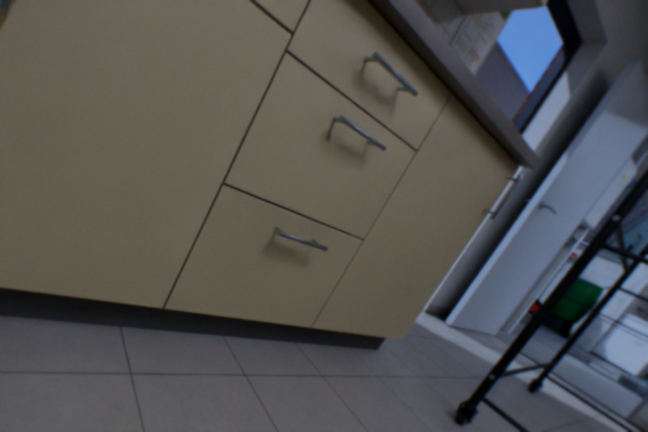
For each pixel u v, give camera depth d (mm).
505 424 1326
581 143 2169
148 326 846
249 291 864
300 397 879
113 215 626
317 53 667
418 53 777
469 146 1009
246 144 683
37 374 592
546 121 2268
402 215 1009
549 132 2271
